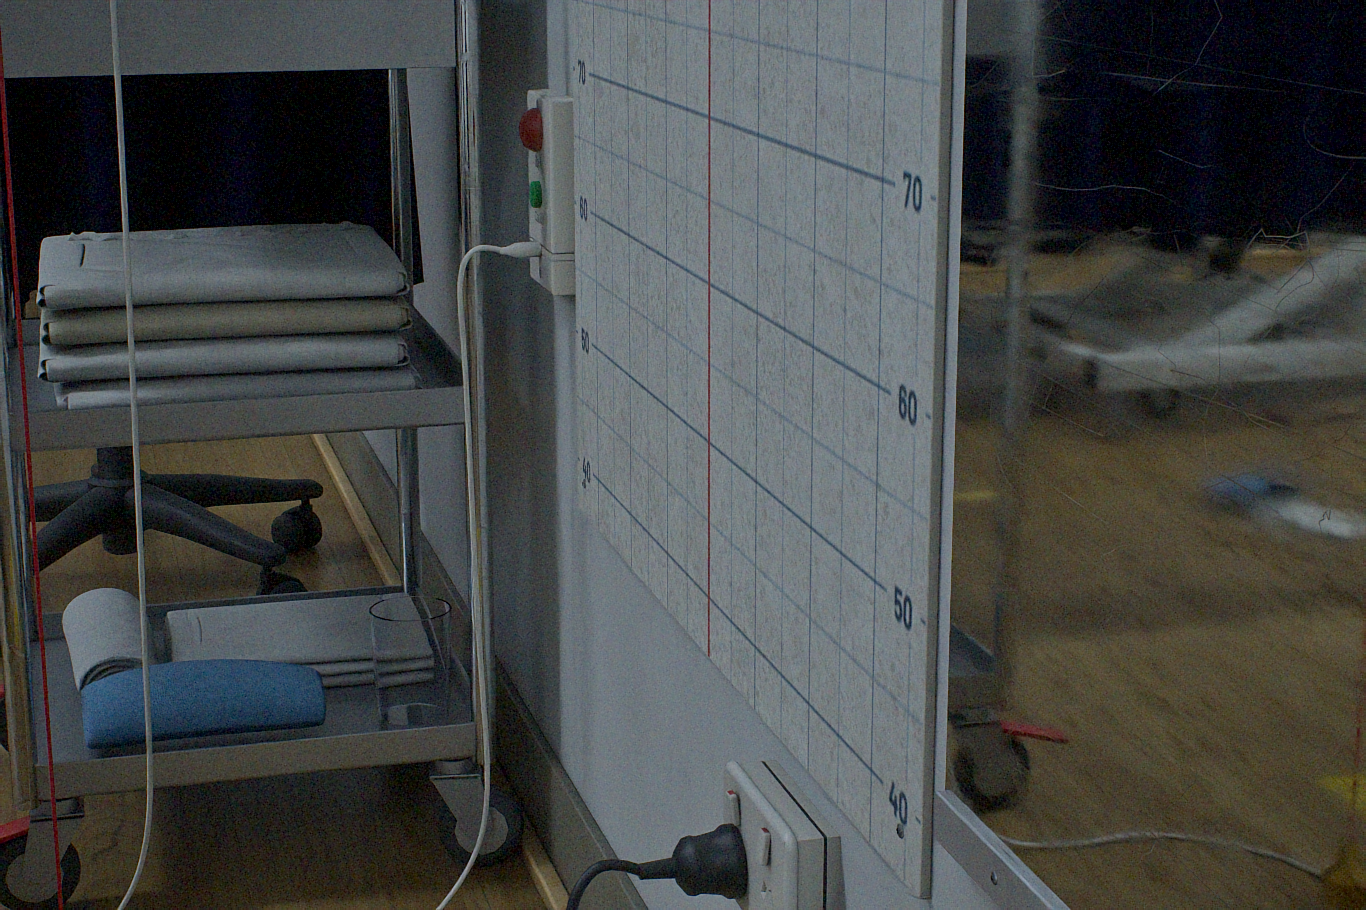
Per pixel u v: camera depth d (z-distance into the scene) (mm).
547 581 1985
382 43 1818
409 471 2314
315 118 2350
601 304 1692
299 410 1869
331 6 1801
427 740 1965
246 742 1998
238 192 2247
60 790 1891
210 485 2840
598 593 1795
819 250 1202
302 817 2130
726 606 1419
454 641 2435
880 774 1164
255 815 2135
